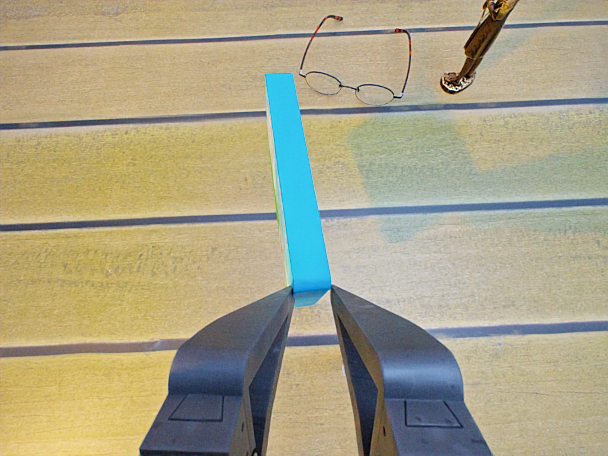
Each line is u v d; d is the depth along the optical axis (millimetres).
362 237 305
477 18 389
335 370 270
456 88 348
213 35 386
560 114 345
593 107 347
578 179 321
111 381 270
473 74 351
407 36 382
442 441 56
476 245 302
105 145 341
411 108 350
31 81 368
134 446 255
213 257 301
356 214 313
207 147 338
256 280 294
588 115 344
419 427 58
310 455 251
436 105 351
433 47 376
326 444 253
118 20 396
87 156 337
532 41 377
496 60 369
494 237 304
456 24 386
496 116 345
